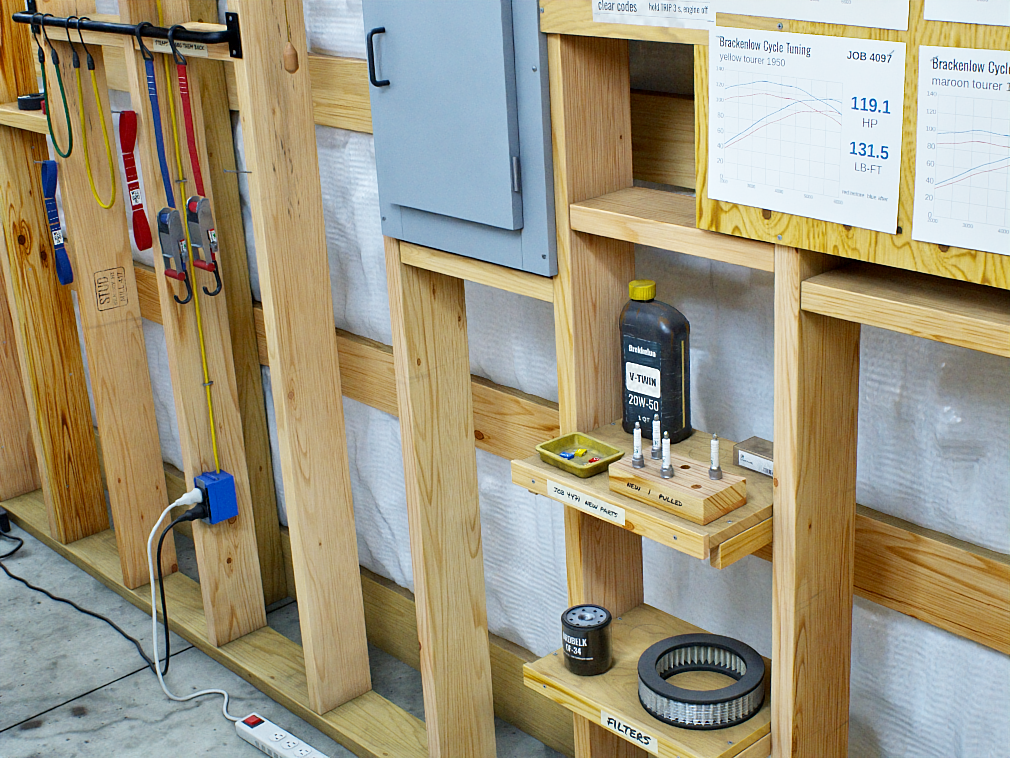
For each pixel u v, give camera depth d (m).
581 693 2.150
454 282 2.519
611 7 1.900
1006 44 1.506
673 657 2.204
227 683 3.288
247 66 2.616
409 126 2.240
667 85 2.312
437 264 2.354
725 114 1.808
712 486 1.923
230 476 3.213
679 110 2.264
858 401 1.966
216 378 3.201
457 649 2.724
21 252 3.648
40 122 3.313
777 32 1.715
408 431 2.538
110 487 3.571
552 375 2.683
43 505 4.162
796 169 1.749
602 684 2.181
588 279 2.150
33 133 3.602
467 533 2.675
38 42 3.080
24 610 3.661
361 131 2.896
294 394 2.847
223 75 3.208
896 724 2.291
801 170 1.744
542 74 2.030
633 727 2.073
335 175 3.036
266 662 3.292
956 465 2.058
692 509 1.906
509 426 2.799
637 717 2.094
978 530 2.081
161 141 2.809
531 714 3.005
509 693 3.044
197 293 3.121
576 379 2.180
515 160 2.090
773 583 1.984
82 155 3.309
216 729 3.117
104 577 3.748
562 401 2.210
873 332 2.110
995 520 2.057
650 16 1.855
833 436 1.942
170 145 3.001
